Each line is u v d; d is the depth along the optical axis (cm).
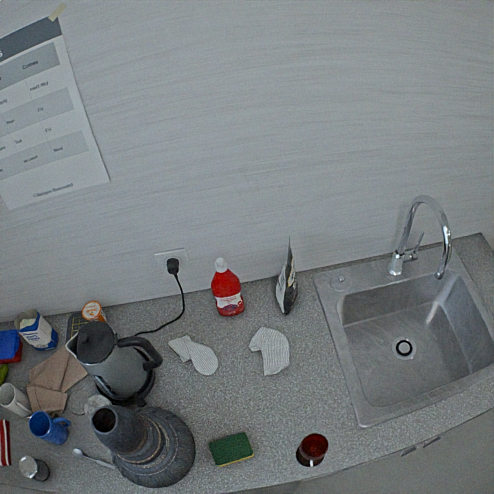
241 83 66.2
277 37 59.4
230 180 84.2
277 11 55.1
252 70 64.4
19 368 97.2
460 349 104.9
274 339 97.0
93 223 86.2
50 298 104.8
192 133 73.2
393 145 82.6
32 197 75.9
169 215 88.9
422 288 112.1
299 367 92.8
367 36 60.2
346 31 59.3
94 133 68.2
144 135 71.3
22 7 42.8
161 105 66.9
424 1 53.1
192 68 62.1
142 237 92.7
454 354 104.2
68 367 96.8
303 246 105.6
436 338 109.5
